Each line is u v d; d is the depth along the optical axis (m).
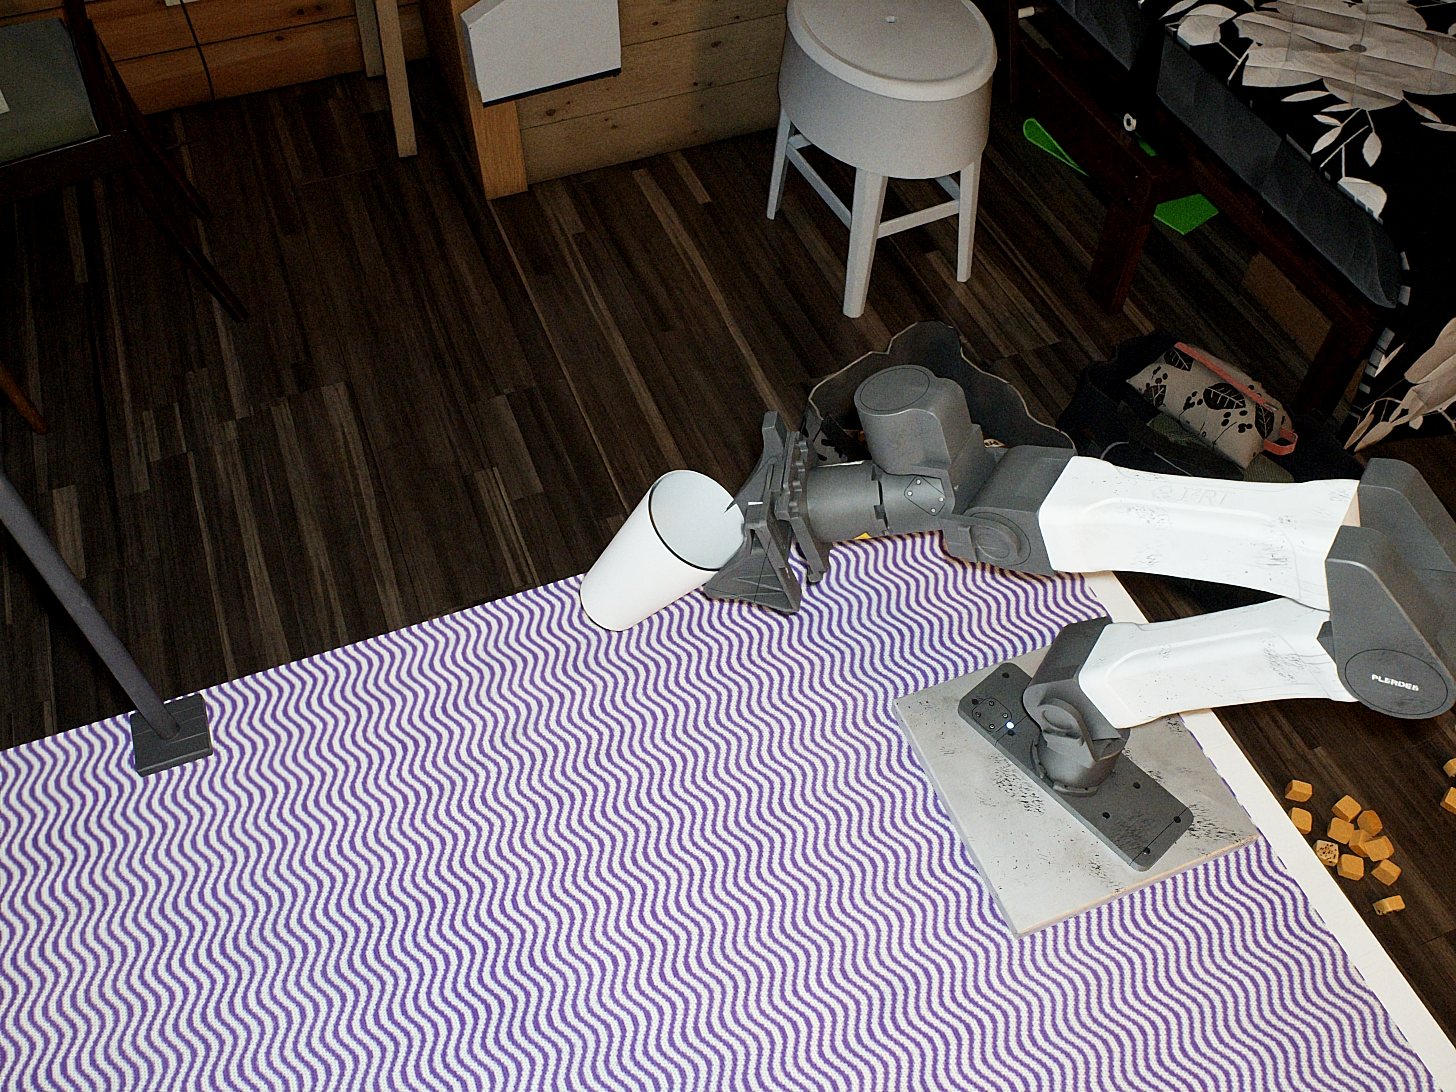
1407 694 0.721
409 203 2.695
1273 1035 0.928
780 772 1.058
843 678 1.115
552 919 0.979
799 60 2.235
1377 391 1.934
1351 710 1.941
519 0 2.341
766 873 1.003
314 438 2.277
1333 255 1.934
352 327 2.457
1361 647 0.716
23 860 1.007
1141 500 0.782
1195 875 1.004
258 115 2.890
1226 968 0.958
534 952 0.963
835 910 0.985
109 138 2.086
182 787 1.047
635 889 0.994
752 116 2.823
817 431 1.958
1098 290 2.489
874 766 1.062
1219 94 2.064
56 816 1.030
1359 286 1.912
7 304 2.493
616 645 1.135
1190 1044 0.924
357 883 0.996
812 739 1.077
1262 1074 0.911
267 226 2.645
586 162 2.748
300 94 2.942
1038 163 2.794
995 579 1.182
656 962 0.959
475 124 2.555
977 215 2.680
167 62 2.814
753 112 2.816
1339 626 0.714
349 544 2.129
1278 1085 0.907
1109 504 0.793
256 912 0.981
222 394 2.344
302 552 2.118
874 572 1.187
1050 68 2.433
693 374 2.382
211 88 2.774
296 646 2.003
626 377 2.377
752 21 2.641
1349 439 2.011
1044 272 2.568
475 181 2.743
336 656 1.126
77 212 2.670
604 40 2.480
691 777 1.055
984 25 2.212
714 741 1.076
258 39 2.852
